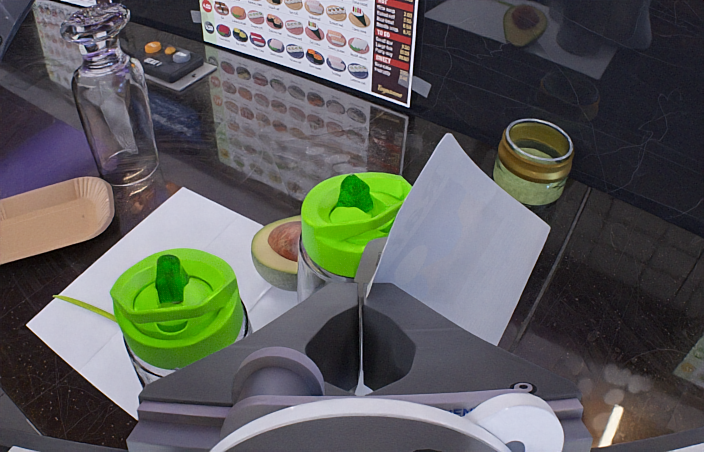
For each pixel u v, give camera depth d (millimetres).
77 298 446
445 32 575
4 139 621
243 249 493
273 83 701
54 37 835
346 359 153
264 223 518
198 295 254
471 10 541
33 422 356
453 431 67
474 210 215
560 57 513
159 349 241
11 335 413
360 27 622
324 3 629
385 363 149
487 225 230
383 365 149
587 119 533
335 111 654
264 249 433
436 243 206
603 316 437
